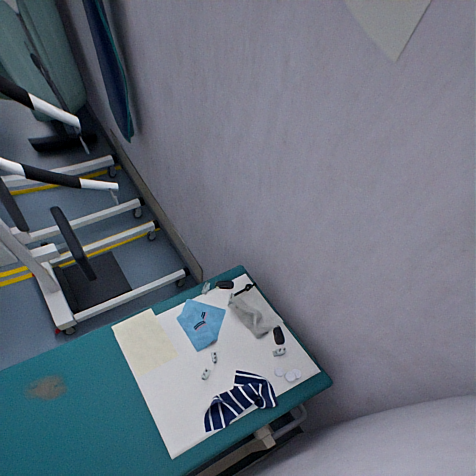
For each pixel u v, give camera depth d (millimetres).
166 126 1348
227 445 836
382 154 568
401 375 736
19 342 1804
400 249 596
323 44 623
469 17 489
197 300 1050
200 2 903
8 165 1036
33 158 2491
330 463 618
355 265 702
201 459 817
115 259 1963
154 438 840
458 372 624
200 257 1707
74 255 1444
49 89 2044
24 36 1938
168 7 1047
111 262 1951
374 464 472
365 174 600
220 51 869
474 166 495
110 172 2405
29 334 1828
